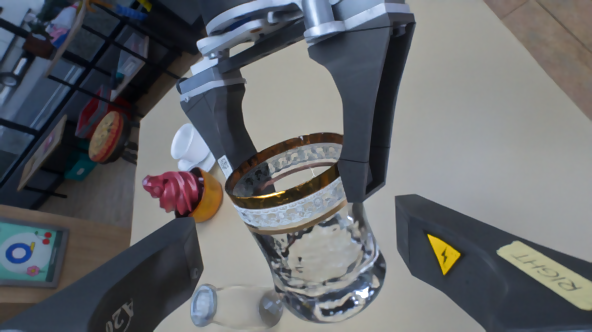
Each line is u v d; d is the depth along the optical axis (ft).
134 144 7.538
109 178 10.612
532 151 1.132
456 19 1.482
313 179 0.543
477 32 1.398
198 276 0.479
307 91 1.975
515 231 1.091
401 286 1.266
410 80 1.534
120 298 0.348
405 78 1.555
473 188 1.213
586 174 1.023
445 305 1.152
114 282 0.345
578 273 0.284
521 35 3.744
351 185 0.554
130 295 0.361
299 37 0.572
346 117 0.523
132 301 0.362
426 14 1.595
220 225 2.105
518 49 1.269
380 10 0.447
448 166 1.296
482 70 1.332
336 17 0.496
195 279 0.466
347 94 0.510
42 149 11.509
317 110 1.868
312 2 0.467
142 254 0.395
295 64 2.135
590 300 0.253
